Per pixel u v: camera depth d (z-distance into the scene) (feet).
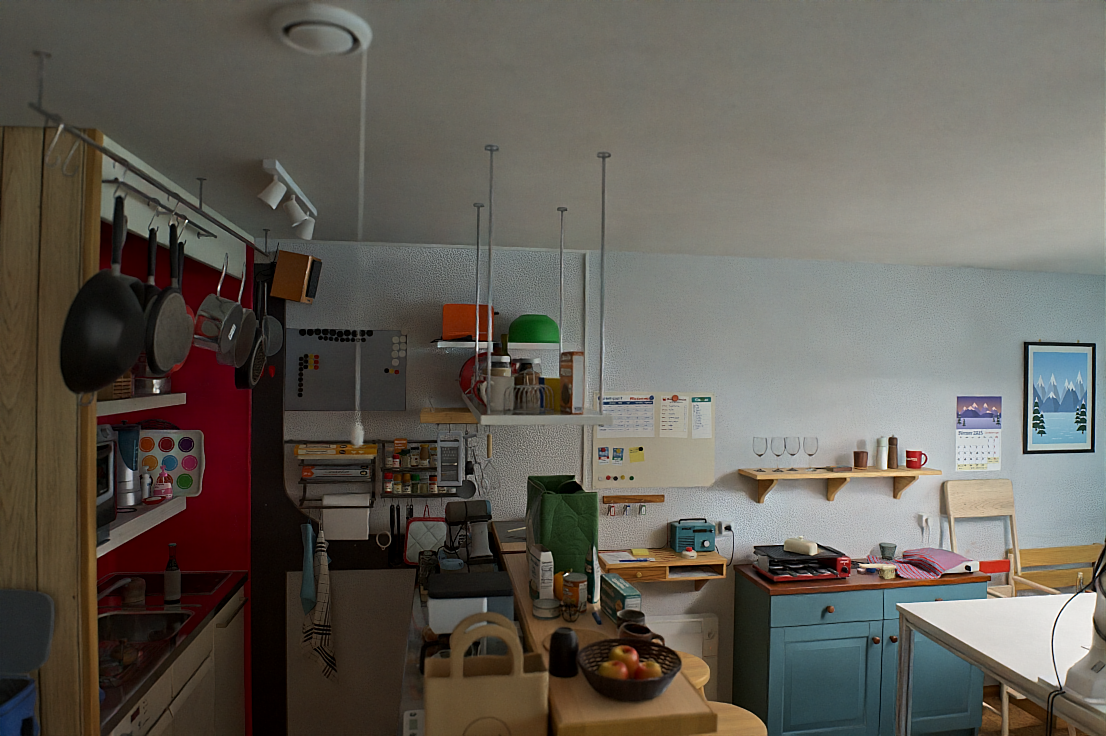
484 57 4.300
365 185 7.424
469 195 7.837
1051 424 12.825
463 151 6.221
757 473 11.261
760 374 11.891
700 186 7.320
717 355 11.764
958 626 8.504
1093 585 6.578
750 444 11.858
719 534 11.763
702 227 9.450
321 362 10.689
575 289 11.370
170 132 5.691
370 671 10.819
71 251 5.530
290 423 10.639
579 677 5.498
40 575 5.480
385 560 10.839
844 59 4.227
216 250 9.084
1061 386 12.864
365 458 10.514
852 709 10.717
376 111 5.238
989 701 12.469
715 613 11.750
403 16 3.785
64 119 5.342
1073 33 3.765
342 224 9.503
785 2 3.576
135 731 6.561
